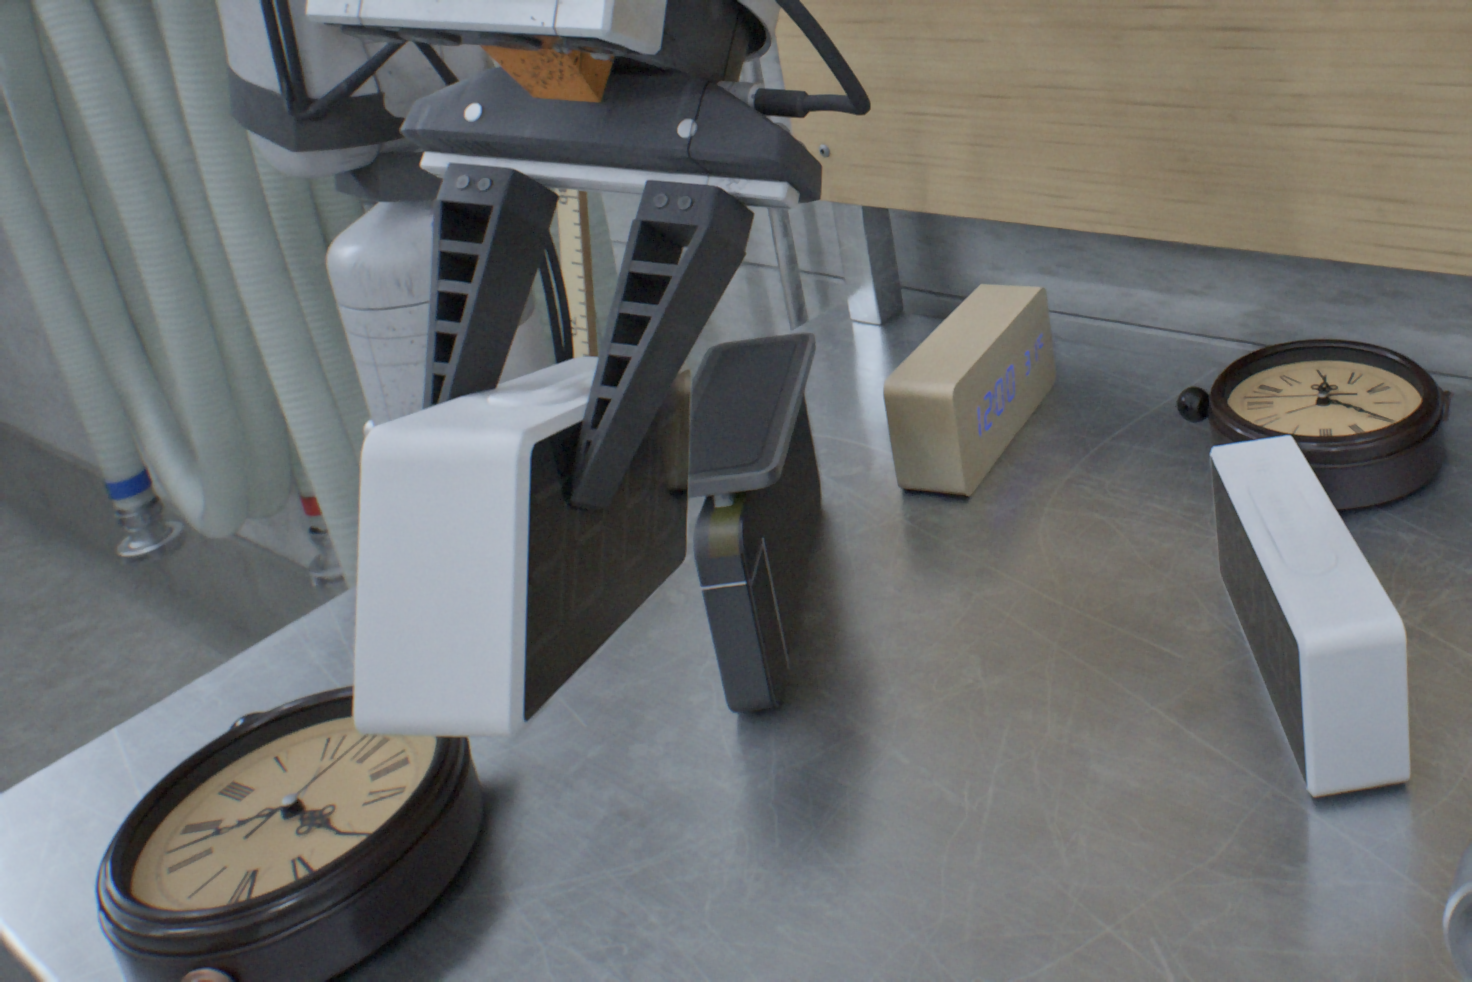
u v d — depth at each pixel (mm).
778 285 1126
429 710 302
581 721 581
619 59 364
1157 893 457
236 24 583
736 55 389
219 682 639
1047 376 837
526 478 306
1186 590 622
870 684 583
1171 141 765
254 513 1639
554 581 324
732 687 557
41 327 2293
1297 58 704
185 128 1387
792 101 369
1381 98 684
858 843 495
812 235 1081
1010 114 827
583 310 972
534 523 311
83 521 2489
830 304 1095
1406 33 666
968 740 541
